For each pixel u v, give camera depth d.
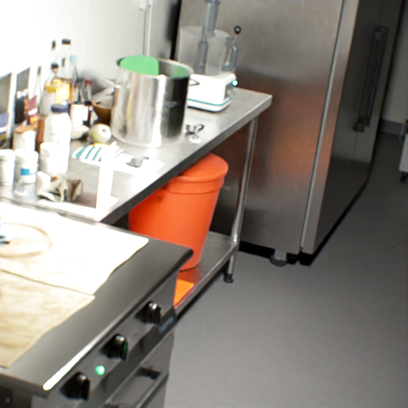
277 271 5.307
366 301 5.113
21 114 3.652
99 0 4.319
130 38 4.730
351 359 4.541
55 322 2.541
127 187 3.474
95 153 3.707
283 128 5.076
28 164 3.362
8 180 3.337
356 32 4.924
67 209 3.224
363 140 5.917
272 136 5.105
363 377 4.408
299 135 5.060
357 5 4.805
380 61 5.575
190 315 4.728
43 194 3.262
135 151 3.833
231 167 5.218
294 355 4.507
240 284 5.104
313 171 5.108
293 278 5.253
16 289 2.678
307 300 5.036
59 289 2.708
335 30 4.866
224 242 5.002
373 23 5.315
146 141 3.885
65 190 3.319
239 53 5.044
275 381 4.280
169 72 4.063
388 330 4.850
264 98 4.779
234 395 4.137
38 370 2.328
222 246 4.954
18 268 2.793
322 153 5.050
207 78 4.416
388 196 6.611
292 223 5.195
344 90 4.983
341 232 5.926
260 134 5.122
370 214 6.262
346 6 4.822
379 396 4.278
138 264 2.920
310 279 5.269
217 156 4.726
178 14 5.248
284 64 4.988
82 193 3.287
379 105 6.189
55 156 3.379
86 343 2.468
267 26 4.964
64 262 2.866
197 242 4.617
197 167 4.501
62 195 3.250
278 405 4.110
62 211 3.207
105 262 2.900
